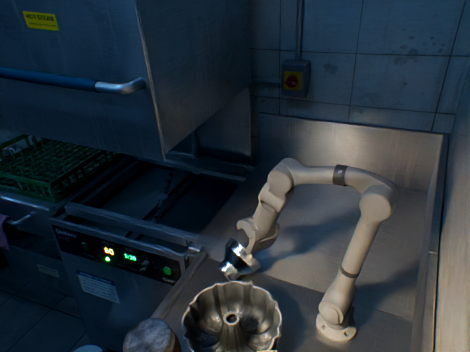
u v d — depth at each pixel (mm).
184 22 1180
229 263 1268
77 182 1826
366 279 1289
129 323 1816
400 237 1446
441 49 1427
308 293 1251
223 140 1921
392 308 1195
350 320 1138
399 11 1422
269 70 1719
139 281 1619
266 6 1597
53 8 1097
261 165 1922
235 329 1062
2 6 1170
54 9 1098
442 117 1532
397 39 1465
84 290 1836
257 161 1984
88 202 1818
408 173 1666
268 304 1132
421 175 1648
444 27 1394
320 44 1580
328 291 1080
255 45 1692
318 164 1818
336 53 1571
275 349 1054
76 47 1131
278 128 1812
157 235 1535
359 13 1474
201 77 1318
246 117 1802
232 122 1847
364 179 879
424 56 1457
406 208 1583
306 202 1649
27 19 1154
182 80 1220
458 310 618
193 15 1217
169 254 1450
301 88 1627
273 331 1115
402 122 1598
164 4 1085
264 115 1809
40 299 2493
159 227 1566
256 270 1343
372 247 1409
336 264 1348
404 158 1641
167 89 1158
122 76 1113
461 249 690
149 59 1064
